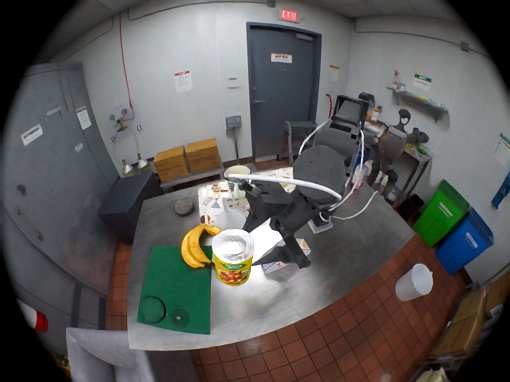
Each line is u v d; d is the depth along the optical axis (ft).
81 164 3.152
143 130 5.383
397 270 3.658
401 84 3.740
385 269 3.797
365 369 1.684
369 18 3.234
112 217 3.490
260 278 1.392
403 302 2.802
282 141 7.473
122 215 3.496
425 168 4.219
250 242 0.888
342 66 6.259
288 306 1.172
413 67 3.031
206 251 1.597
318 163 0.553
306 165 0.572
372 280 3.628
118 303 2.861
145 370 0.729
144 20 2.316
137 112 4.748
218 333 0.975
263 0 3.231
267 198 0.586
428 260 3.543
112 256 3.935
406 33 2.246
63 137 1.996
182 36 3.538
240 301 1.217
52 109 1.234
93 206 3.524
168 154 5.666
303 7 3.672
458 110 2.022
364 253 1.496
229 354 2.439
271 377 1.977
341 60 5.994
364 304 3.134
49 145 1.430
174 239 1.709
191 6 2.697
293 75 6.421
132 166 5.856
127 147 5.447
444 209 3.183
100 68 2.661
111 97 3.750
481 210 1.780
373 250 1.506
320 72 6.303
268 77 6.195
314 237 1.723
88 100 3.078
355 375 1.638
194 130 6.421
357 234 1.701
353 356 2.085
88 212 3.196
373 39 3.919
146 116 5.080
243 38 4.397
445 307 1.927
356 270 1.361
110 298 2.886
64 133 2.015
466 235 2.165
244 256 0.803
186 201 2.080
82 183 3.046
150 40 3.080
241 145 7.786
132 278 1.249
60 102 1.562
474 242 1.771
